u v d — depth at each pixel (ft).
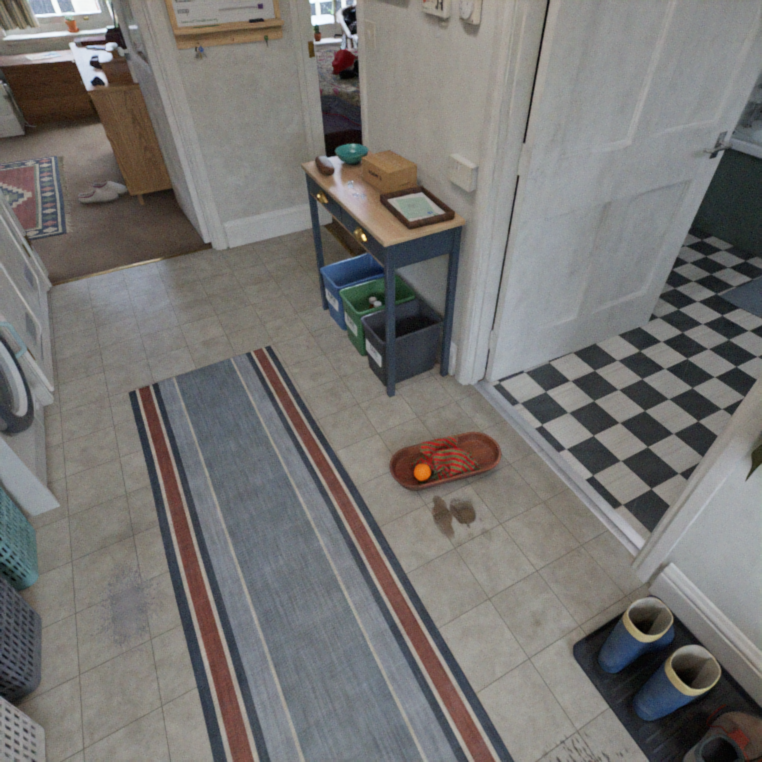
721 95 6.199
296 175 10.760
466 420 7.275
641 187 6.529
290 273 10.204
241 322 9.045
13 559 5.650
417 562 5.739
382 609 5.358
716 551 4.584
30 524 6.023
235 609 5.386
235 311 9.288
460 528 6.037
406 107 6.663
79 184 13.460
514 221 6.031
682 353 8.239
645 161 6.265
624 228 6.965
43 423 7.235
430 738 4.553
